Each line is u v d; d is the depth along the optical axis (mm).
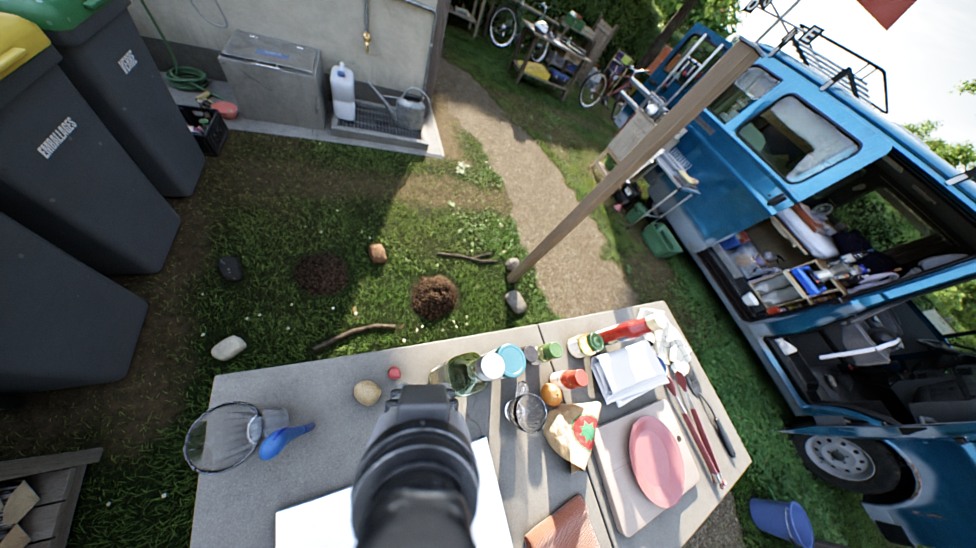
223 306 1067
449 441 121
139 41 848
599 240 2536
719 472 599
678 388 725
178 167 1111
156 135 965
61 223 653
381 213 1660
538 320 1715
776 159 2719
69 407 730
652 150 822
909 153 1463
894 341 1656
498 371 262
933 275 1393
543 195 2558
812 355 2061
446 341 528
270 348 1063
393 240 1595
